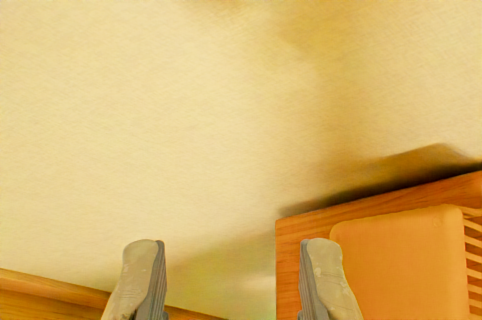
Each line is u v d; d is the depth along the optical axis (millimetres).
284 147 624
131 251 242
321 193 726
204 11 442
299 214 735
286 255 729
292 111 562
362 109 559
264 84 523
